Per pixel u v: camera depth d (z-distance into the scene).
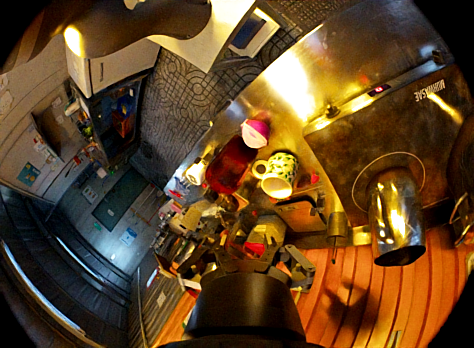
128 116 1.729
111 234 3.120
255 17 0.451
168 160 2.579
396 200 0.144
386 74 0.116
